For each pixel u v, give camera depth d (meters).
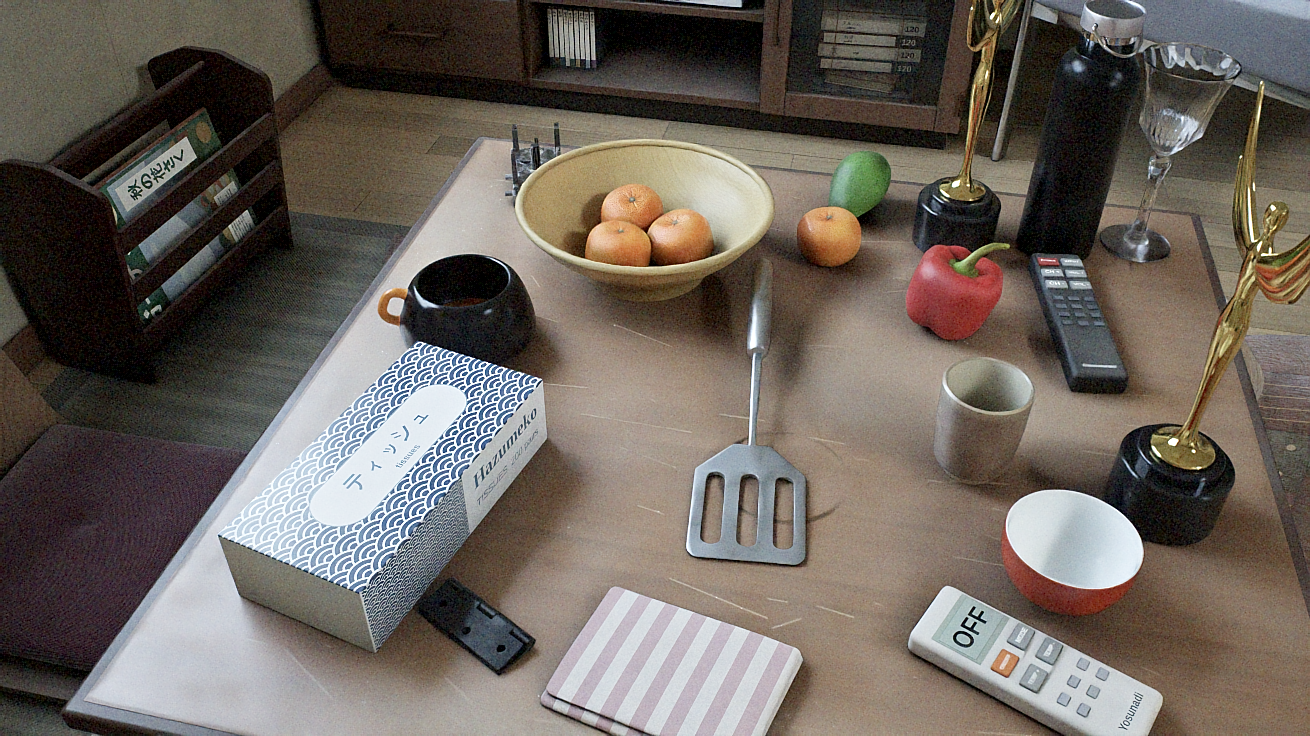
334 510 0.747
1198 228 1.143
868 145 2.088
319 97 2.247
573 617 0.754
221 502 0.838
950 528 0.818
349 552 0.718
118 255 1.394
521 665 0.724
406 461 0.784
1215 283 1.065
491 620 0.742
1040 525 0.784
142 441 1.358
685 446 0.886
